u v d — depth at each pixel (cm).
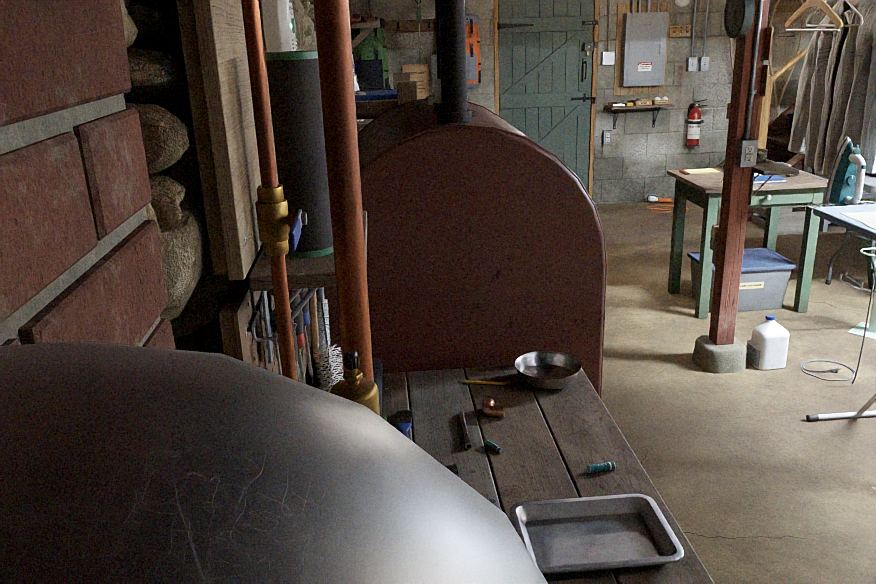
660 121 690.8
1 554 11.7
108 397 14.5
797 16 338.9
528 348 187.5
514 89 671.1
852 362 375.8
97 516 12.4
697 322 430.9
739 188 345.7
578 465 140.8
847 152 314.2
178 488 13.1
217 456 13.8
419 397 168.5
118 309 40.5
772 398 343.5
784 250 555.0
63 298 34.5
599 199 710.1
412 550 14.4
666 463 296.5
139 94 85.3
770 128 696.0
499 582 15.8
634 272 518.8
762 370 370.6
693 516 264.7
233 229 87.1
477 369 181.1
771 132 697.3
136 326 43.3
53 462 13.0
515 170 172.8
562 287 183.0
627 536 120.5
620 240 594.2
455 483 18.1
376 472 15.4
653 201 704.9
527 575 16.8
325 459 15.1
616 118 680.3
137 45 90.8
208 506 13.1
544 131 686.7
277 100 91.1
